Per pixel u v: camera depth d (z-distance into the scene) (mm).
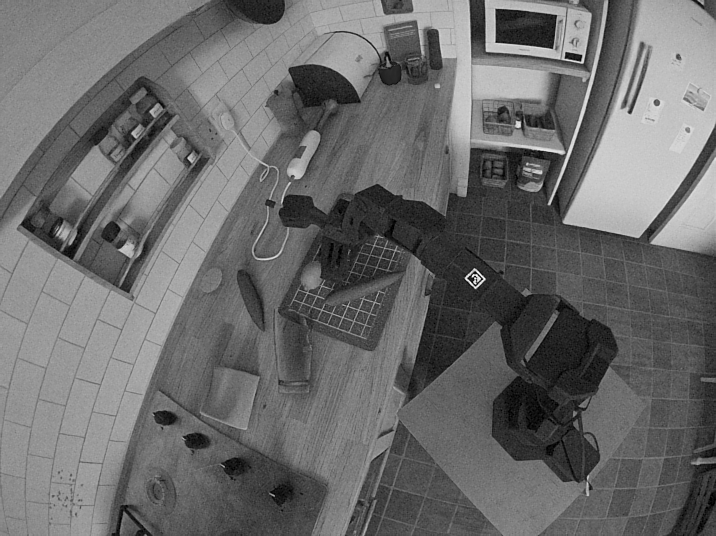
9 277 306
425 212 369
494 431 558
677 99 546
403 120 859
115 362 549
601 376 233
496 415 574
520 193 1658
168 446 535
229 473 455
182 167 668
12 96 124
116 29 203
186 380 615
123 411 563
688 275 1058
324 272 445
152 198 604
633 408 467
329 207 751
